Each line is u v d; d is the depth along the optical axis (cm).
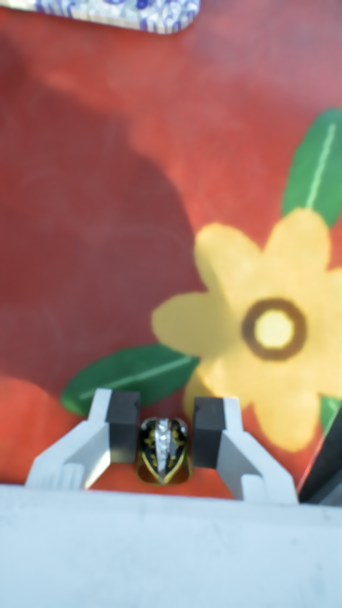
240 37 15.4
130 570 8.7
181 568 8.8
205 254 15.7
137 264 15.7
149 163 15.6
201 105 15.5
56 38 15.5
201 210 15.6
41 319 15.8
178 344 15.8
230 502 10.2
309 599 8.4
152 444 13.8
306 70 15.4
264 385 15.8
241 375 15.8
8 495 10.0
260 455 12.4
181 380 15.8
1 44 15.5
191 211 15.6
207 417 13.8
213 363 15.8
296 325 15.7
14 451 16.0
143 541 9.2
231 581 8.6
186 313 15.8
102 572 8.6
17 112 15.6
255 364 15.8
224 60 15.5
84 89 15.6
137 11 15.0
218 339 15.8
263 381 15.8
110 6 15.0
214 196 15.6
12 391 15.9
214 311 15.7
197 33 15.4
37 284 15.8
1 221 15.7
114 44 15.5
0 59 15.6
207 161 15.6
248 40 15.4
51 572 8.5
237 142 15.5
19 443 16.0
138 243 15.7
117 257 15.7
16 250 15.8
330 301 15.7
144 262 15.7
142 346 15.8
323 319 15.7
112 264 15.7
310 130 15.5
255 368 15.8
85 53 15.5
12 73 15.6
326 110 15.5
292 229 15.6
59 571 8.6
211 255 15.7
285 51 15.4
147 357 15.8
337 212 15.6
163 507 9.9
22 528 9.3
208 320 15.8
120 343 15.8
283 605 8.3
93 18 15.3
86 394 15.9
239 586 8.5
